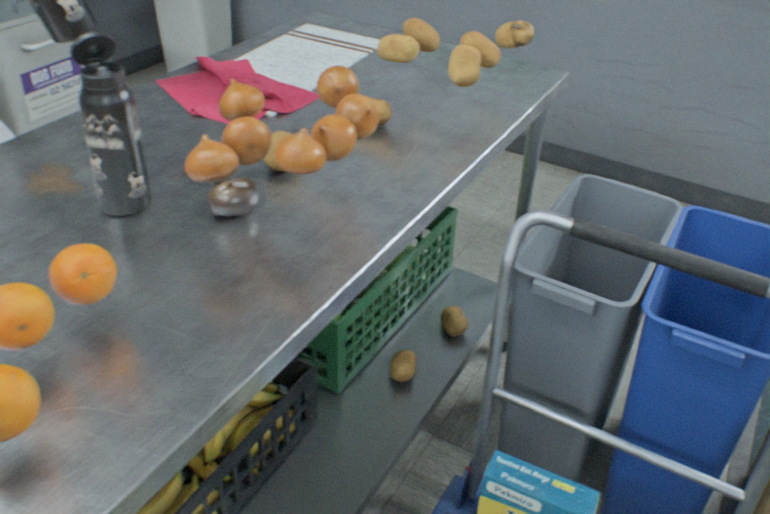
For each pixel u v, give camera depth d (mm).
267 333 959
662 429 1516
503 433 1773
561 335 1527
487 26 3138
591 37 2941
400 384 1781
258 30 3762
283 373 1641
